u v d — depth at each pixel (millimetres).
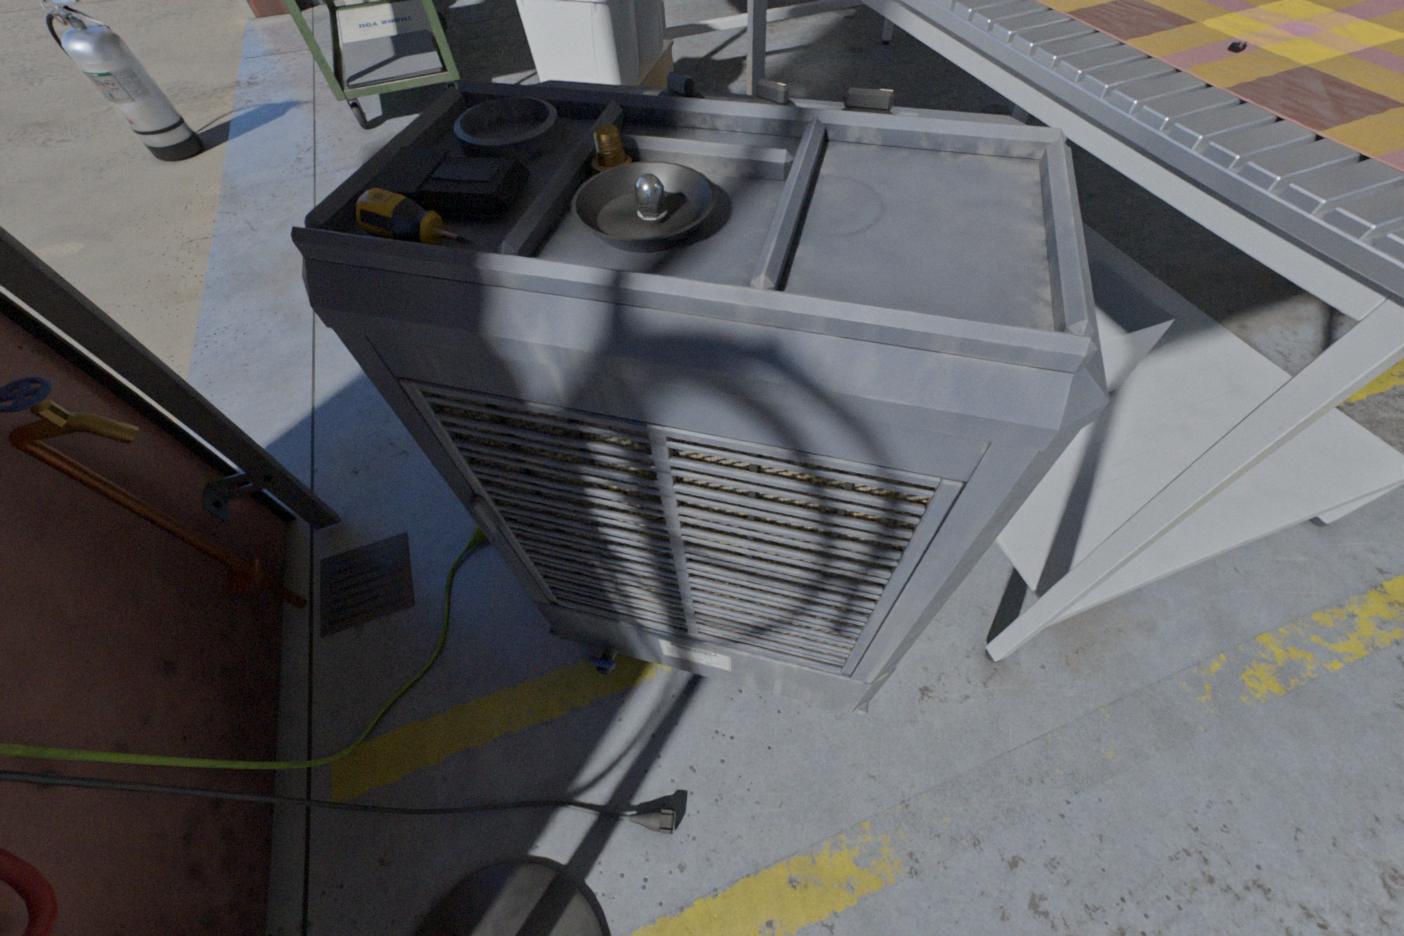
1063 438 382
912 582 575
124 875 778
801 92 2599
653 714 1128
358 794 1066
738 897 958
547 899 948
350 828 1036
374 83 2422
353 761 1098
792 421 427
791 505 531
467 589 1291
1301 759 1045
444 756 1097
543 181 489
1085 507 1090
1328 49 598
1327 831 986
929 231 430
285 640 1239
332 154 2430
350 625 1250
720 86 2662
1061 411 356
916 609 622
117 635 876
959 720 1100
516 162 470
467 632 1235
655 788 1055
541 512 683
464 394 510
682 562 683
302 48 3073
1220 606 1206
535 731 1118
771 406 419
